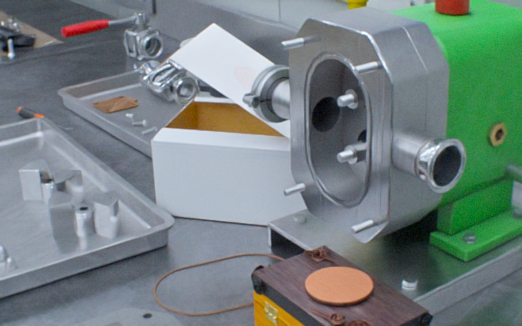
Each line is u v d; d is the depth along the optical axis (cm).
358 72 71.4
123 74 146.9
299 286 71.4
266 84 88.3
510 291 83.5
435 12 84.4
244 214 99.1
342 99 78.7
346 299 68.2
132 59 166.3
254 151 95.4
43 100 144.7
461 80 78.0
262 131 111.9
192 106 111.7
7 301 84.4
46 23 199.9
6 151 122.1
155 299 84.5
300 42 80.3
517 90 84.0
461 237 85.7
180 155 98.2
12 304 83.9
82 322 78.4
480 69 79.2
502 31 80.9
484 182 85.7
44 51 175.4
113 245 89.6
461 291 82.0
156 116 133.8
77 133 129.1
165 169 99.5
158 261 91.9
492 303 81.7
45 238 96.5
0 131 124.3
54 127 123.4
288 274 73.4
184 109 108.7
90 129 130.5
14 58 171.6
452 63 76.5
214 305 83.5
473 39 78.4
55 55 171.9
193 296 85.1
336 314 66.0
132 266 91.0
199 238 96.6
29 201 105.9
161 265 91.1
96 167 110.0
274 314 72.4
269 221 98.6
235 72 99.5
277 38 148.3
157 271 89.9
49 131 124.5
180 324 78.0
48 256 92.5
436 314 80.5
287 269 74.2
